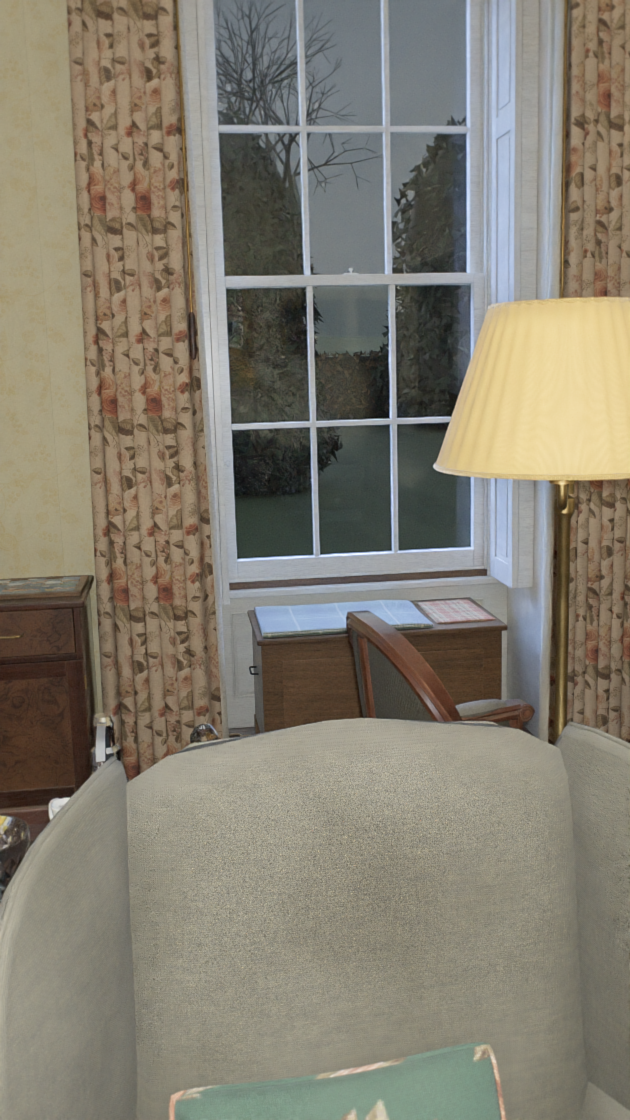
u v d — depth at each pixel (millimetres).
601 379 1097
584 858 1205
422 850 1176
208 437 3580
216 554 3655
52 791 3431
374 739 1209
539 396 1106
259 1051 1152
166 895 1143
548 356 1109
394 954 1171
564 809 1214
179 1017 1145
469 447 1156
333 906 1161
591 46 3504
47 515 3709
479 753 1207
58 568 3748
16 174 3492
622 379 1103
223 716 3744
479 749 1209
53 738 3407
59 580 3597
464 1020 1183
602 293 3665
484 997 1186
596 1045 1217
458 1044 1183
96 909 1047
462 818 1184
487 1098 1142
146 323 3464
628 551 3872
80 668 3370
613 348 1105
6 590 3436
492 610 4437
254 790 1161
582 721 3950
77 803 1046
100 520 3597
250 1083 1141
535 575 4073
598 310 1110
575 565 3819
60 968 969
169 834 1146
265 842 1153
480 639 3910
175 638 3676
